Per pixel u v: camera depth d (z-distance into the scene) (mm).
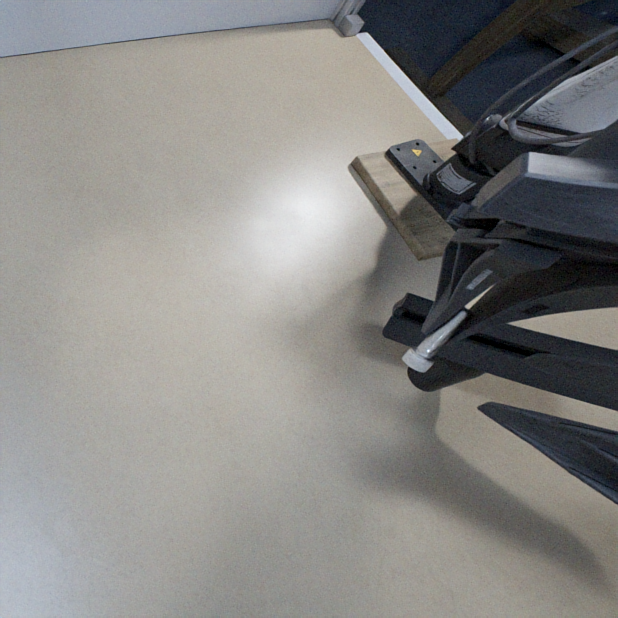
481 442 615
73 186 779
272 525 560
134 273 709
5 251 717
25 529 549
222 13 946
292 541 553
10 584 523
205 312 684
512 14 1857
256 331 674
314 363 655
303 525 561
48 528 550
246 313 686
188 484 578
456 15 2445
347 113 884
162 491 573
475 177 713
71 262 713
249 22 979
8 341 651
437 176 754
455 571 549
